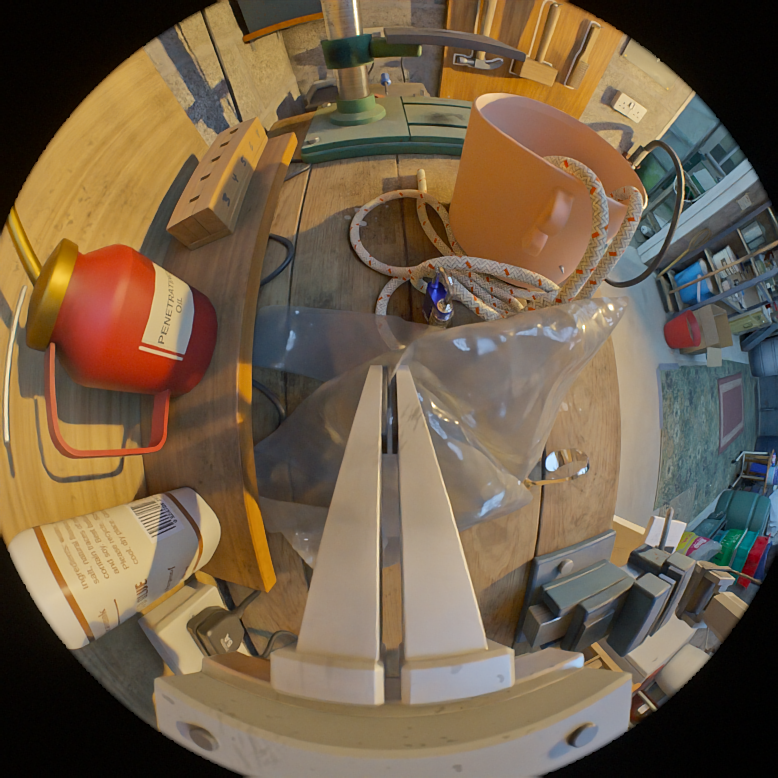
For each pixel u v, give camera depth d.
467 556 0.207
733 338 1.053
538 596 0.180
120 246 0.054
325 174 0.260
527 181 0.104
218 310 0.129
